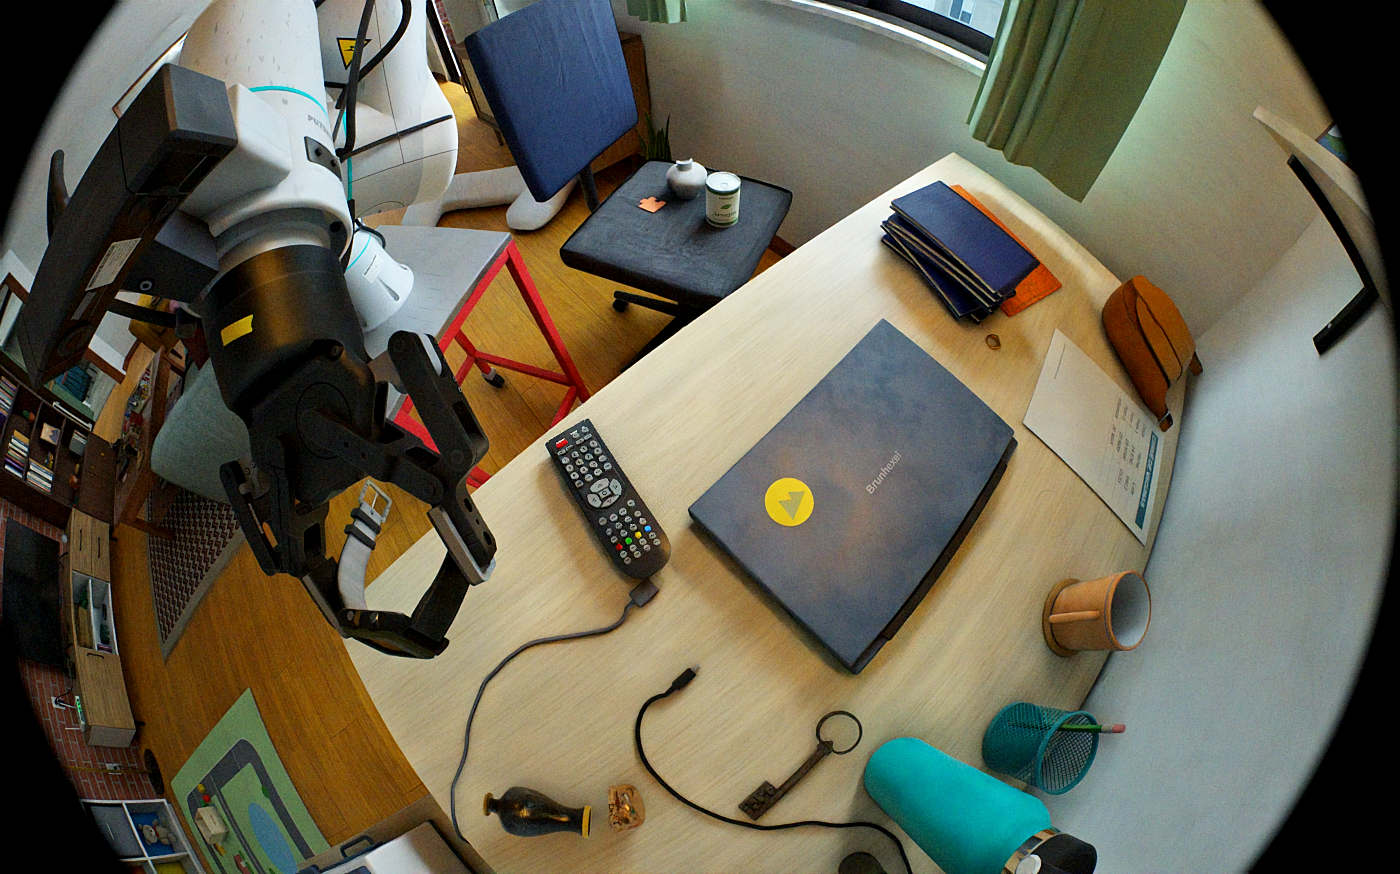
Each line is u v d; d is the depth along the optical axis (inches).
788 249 58.50
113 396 69.81
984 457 15.62
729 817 11.50
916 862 9.67
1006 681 12.59
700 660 14.15
